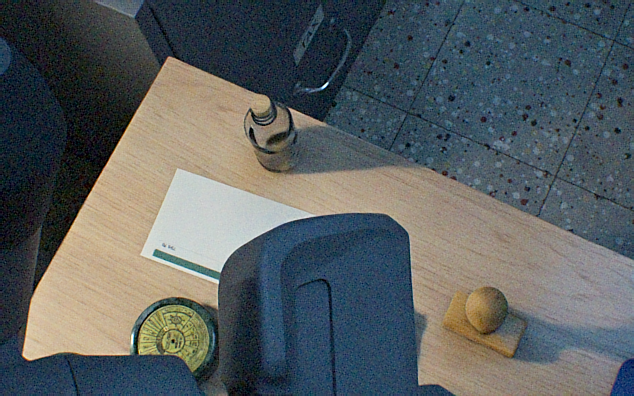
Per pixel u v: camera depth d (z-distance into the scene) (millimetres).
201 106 962
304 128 942
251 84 1396
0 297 417
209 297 903
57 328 911
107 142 1586
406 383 454
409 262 468
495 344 843
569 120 1698
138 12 1040
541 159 1683
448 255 889
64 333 909
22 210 396
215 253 914
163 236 925
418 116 1734
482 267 882
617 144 1675
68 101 1476
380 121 1739
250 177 934
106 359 411
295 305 443
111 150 1621
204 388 878
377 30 1793
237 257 460
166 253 919
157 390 398
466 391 850
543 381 844
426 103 1739
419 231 899
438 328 870
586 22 1750
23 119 389
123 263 923
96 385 392
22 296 434
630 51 1724
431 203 905
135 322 887
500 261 881
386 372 451
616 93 1703
